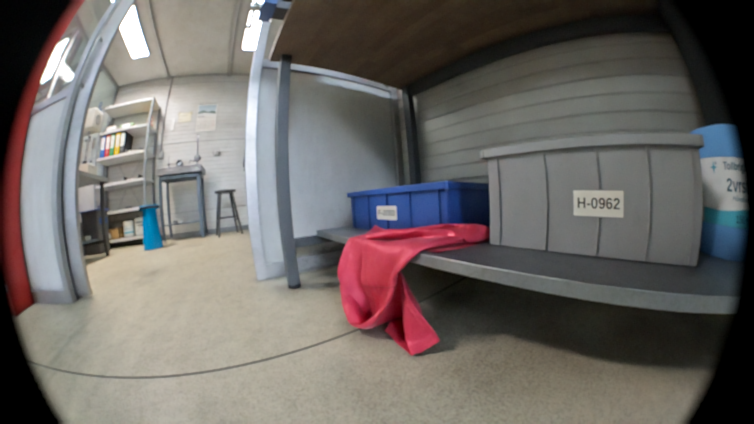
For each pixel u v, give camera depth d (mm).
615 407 77
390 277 404
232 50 1862
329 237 642
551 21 330
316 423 196
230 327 418
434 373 287
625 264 144
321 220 924
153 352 242
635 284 99
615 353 164
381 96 1079
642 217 128
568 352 233
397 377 289
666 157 81
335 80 915
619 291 110
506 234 324
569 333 279
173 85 1876
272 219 800
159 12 667
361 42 605
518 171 293
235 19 1348
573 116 455
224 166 2574
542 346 277
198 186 2029
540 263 224
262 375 279
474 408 198
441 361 314
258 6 390
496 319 409
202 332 373
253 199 741
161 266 881
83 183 704
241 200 2761
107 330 218
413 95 965
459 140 860
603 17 175
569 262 205
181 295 554
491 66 653
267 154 771
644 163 116
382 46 636
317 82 864
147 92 1613
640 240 132
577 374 178
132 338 249
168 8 702
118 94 1250
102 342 169
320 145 901
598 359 179
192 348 305
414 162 995
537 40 420
